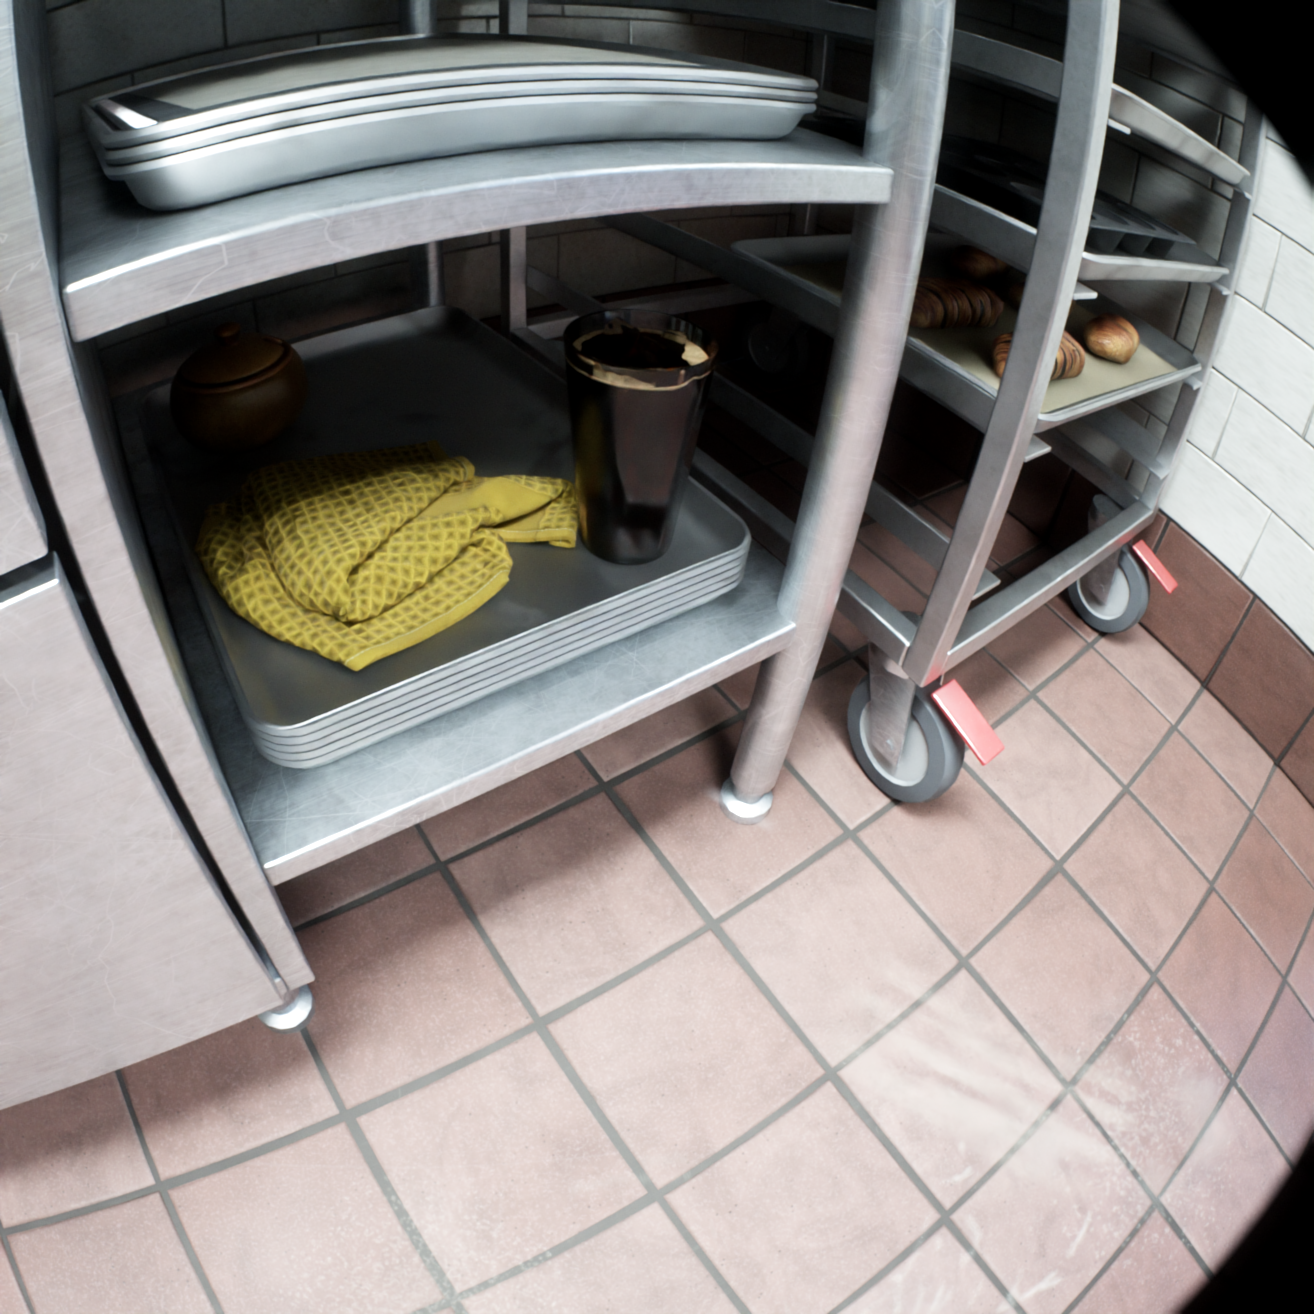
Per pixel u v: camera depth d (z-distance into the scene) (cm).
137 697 27.7
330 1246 44.3
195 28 59.5
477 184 24.3
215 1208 45.3
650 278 111.3
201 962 36.3
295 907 63.0
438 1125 51.3
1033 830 67.2
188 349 84.6
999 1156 46.3
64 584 22.1
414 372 71.8
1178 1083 46.9
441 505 52.6
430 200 23.8
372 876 65.3
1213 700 78.1
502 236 87.9
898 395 112.8
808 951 60.4
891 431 116.3
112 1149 47.3
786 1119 50.9
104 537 23.3
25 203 15.6
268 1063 53.8
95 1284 39.2
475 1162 49.4
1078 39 25.5
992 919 61.0
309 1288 41.8
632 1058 54.9
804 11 42.2
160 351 82.8
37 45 24.6
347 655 45.9
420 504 51.2
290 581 47.5
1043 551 97.0
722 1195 47.1
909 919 61.8
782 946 60.9
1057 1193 43.0
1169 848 64.0
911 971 58.5
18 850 26.2
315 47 53.8
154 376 84.3
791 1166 48.3
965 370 48.1
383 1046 55.3
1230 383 62.6
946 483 107.0
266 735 41.4
